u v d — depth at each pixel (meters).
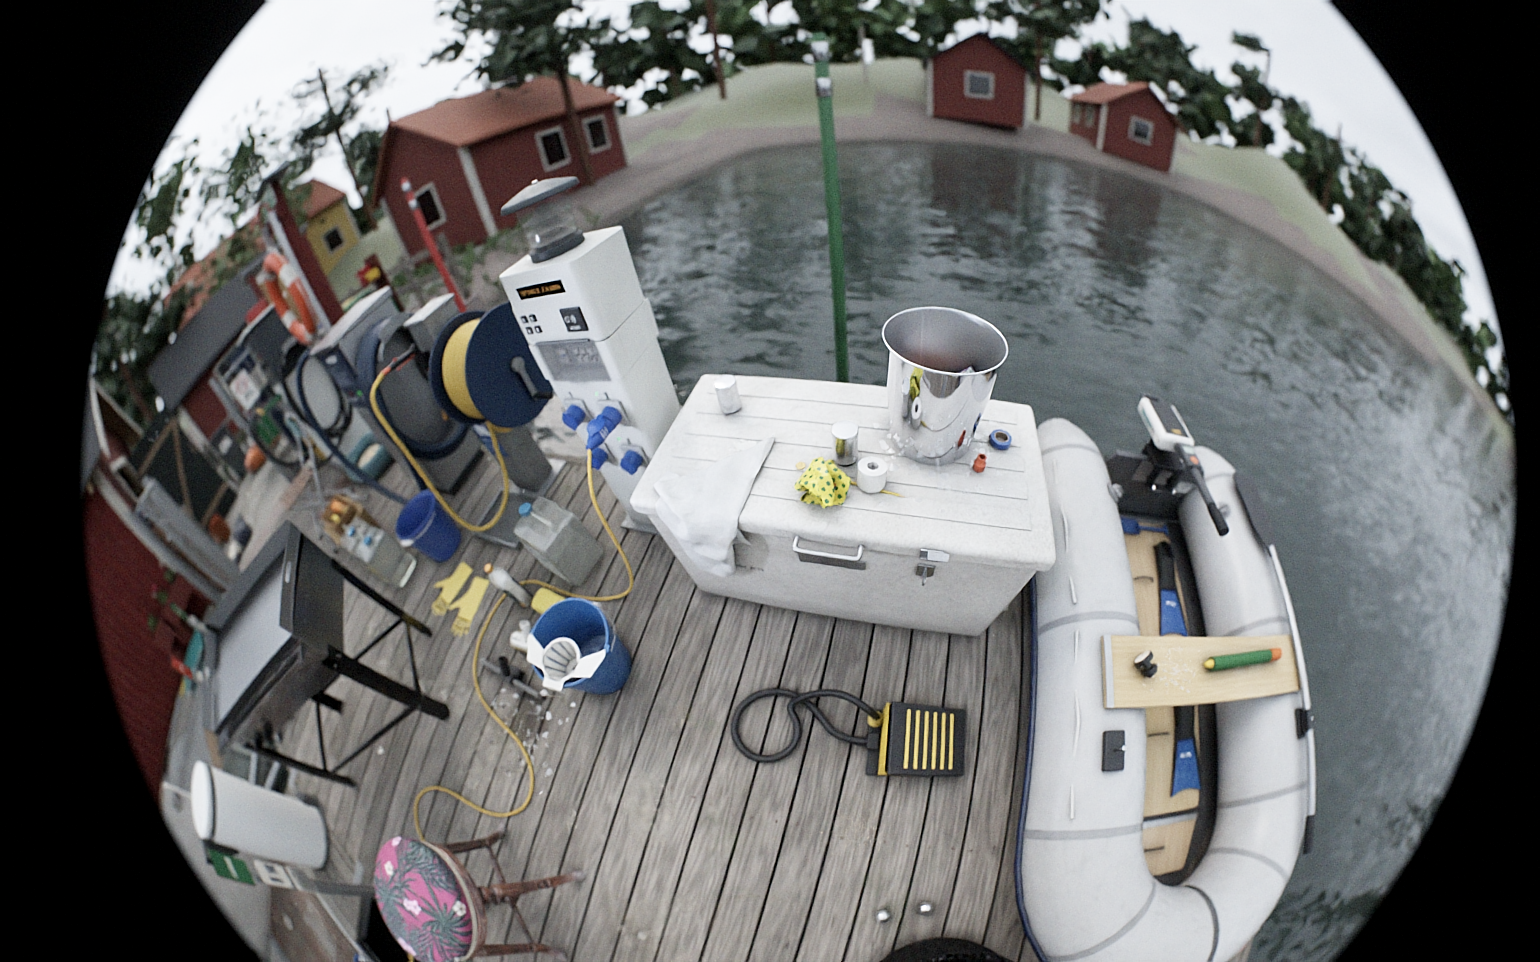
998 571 0.894
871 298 3.594
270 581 0.657
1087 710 0.784
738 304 3.728
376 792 0.867
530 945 0.559
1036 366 2.824
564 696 1.219
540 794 0.990
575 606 1.203
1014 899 0.708
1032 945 0.508
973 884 0.767
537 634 1.126
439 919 0.357
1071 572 1.035
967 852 0.835
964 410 0.840
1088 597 0.960
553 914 0.718
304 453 2.378
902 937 0.692
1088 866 0.535
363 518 1.634
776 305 3.638
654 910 0.771
